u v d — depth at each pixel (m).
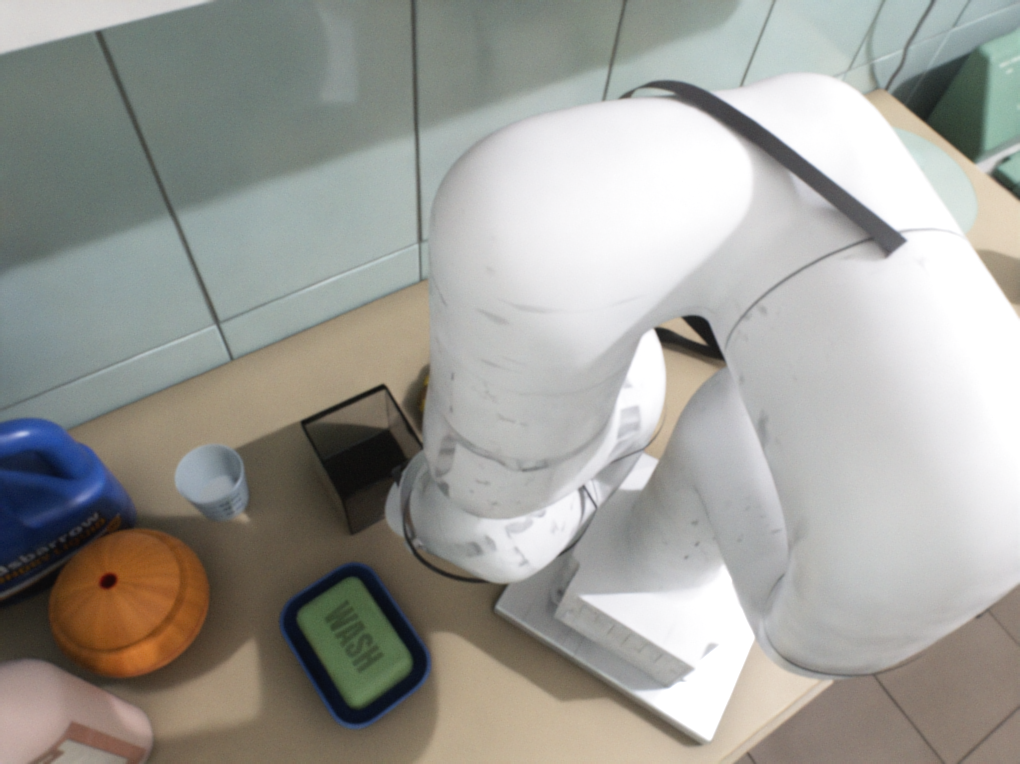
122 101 0.489
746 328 0.234
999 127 1.056
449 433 0.315
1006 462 0.188
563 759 0.588
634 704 0.613
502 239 0.222
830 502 0.209
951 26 1.046
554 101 0.716
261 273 0.675
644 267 0.227
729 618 0.562
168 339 0.674
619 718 0.607
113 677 0.586
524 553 0.407
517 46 0.638
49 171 0.497
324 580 0.617
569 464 0.322
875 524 0.201
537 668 0.620
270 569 0.639
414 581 0.646
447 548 0.427
